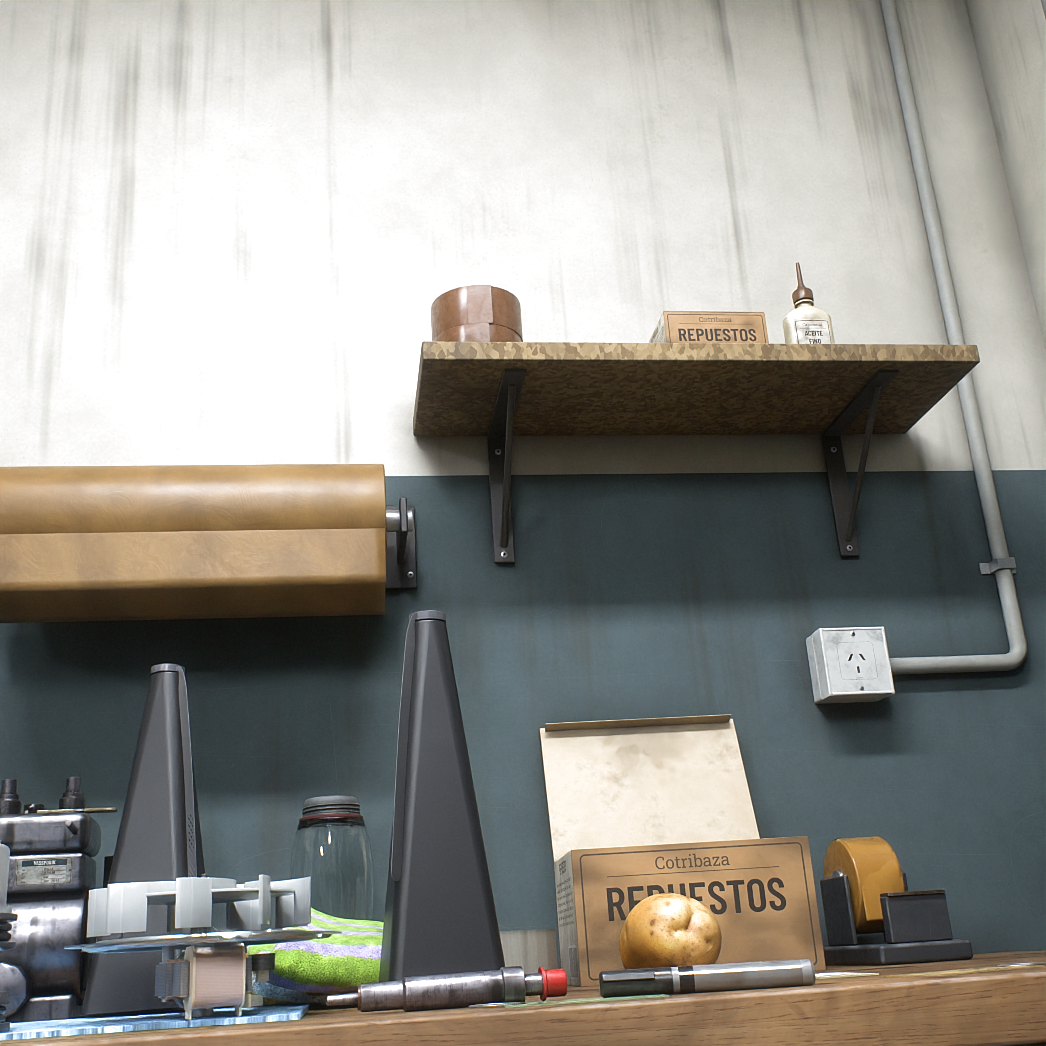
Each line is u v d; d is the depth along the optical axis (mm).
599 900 1095
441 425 1431
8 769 1276
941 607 1475
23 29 1586
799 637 1439
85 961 1034
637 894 1099
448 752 904
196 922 766
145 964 947
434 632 943
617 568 1439
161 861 985
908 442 1547
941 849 1374
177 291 1487
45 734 1293
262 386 1459
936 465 1541
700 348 1319
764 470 1507
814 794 1377
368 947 923
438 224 1567
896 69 1732
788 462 1515
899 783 1394
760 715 1400
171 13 1624
